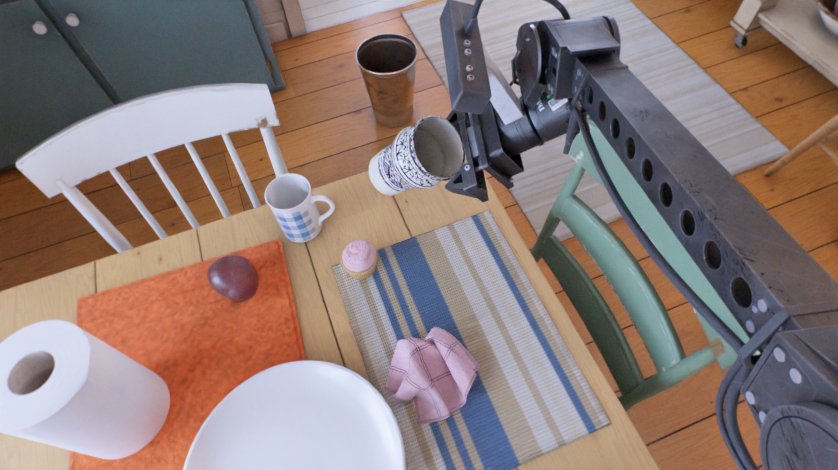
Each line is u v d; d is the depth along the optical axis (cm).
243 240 91.9
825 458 18.2
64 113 187.2
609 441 71.2
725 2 242.1
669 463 137.6
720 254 29.6
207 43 186.2
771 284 24.0
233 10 180.2
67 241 185.4
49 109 184.0
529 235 177.9
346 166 198.6
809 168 188.0
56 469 72.6
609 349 93.4
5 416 56.3
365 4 254.5
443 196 95.2
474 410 74.1
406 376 74.7
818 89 209.1
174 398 76.8
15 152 192.3
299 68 230.9
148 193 195.8
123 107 88.5
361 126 209.8
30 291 88.3
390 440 70.1
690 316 159.5
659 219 77.7
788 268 24.6
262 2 225.6
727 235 26.5
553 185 188.4
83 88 182.5
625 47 227.5
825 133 164.2
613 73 41.0
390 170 62.8
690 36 230.3
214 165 201.9
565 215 96.8
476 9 46.1
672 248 76.3
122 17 168.5
